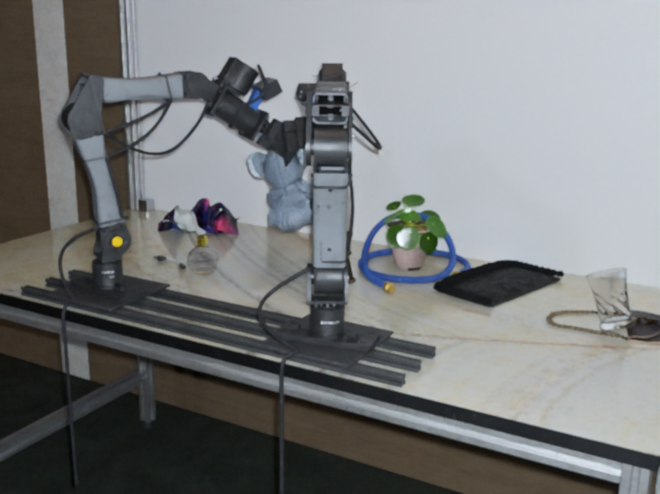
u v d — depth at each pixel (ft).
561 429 4.044
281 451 4.716
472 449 7.868
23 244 7.214
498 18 6.384
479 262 6.866
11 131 10.090
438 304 5.822
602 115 6.171
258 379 4.961
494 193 6.734
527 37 6.309
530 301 5.913
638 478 3.950
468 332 5.301
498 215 6.762
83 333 5.648
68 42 9.266
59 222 10.039
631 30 5.933
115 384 8.725
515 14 6.313
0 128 10.178
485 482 7.881
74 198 9.808
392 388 4.471
